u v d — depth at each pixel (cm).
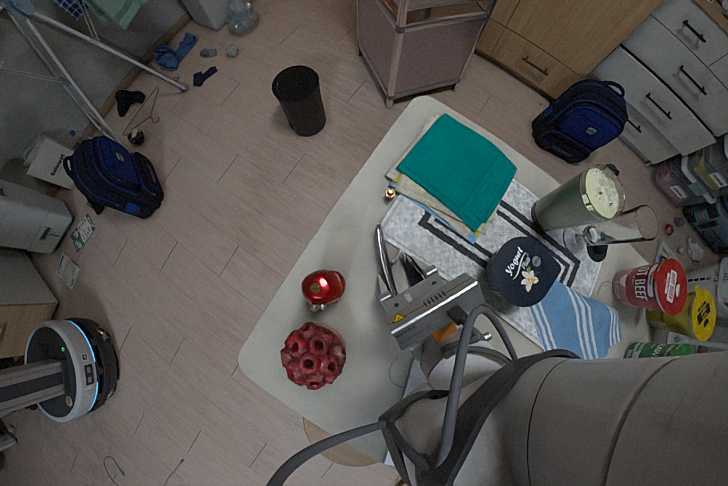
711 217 99.5
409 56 90.9
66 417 76.2
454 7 77.3
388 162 42.7
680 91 75.5
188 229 114.3
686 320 29.9
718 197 96.3
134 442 99.3
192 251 112.9
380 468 100.4
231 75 126.1
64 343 81.0
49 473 92.7
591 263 40.2
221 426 102.3
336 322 39.3
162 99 124.7
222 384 105.1
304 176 117.7
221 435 101.6
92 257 112.2
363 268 40.4
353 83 124.7
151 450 99.1
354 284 40.1
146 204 107.5
